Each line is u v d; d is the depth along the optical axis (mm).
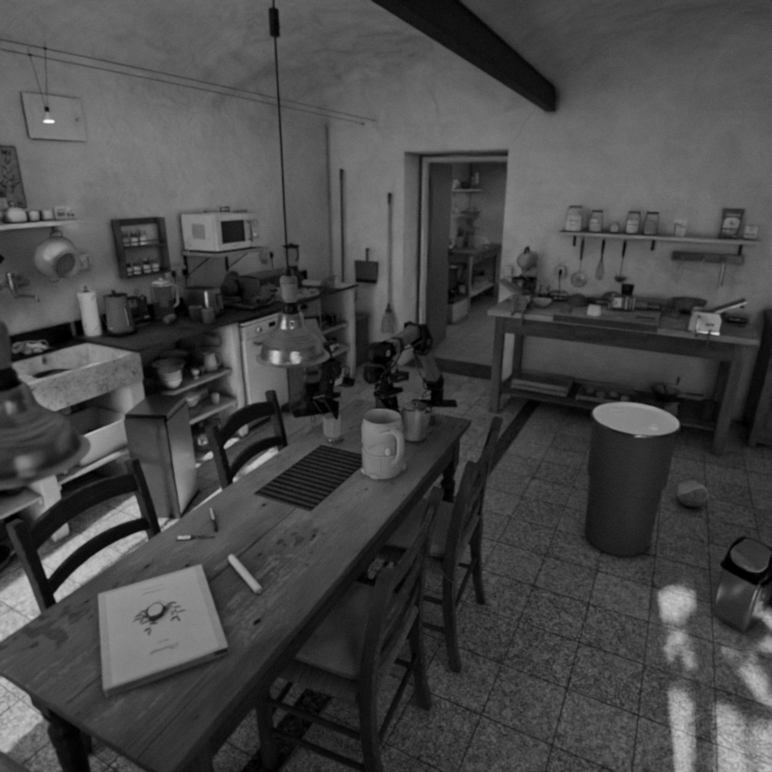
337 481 1879
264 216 4613
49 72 2874
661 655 2119
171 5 2900
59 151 3011
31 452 876
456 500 1806
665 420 2584
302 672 1509
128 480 1756
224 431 2097
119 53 3087
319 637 1564
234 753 1743
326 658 1504
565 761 1719
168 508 2982
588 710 1893
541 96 3754
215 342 3803
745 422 4201
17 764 914
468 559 2688
